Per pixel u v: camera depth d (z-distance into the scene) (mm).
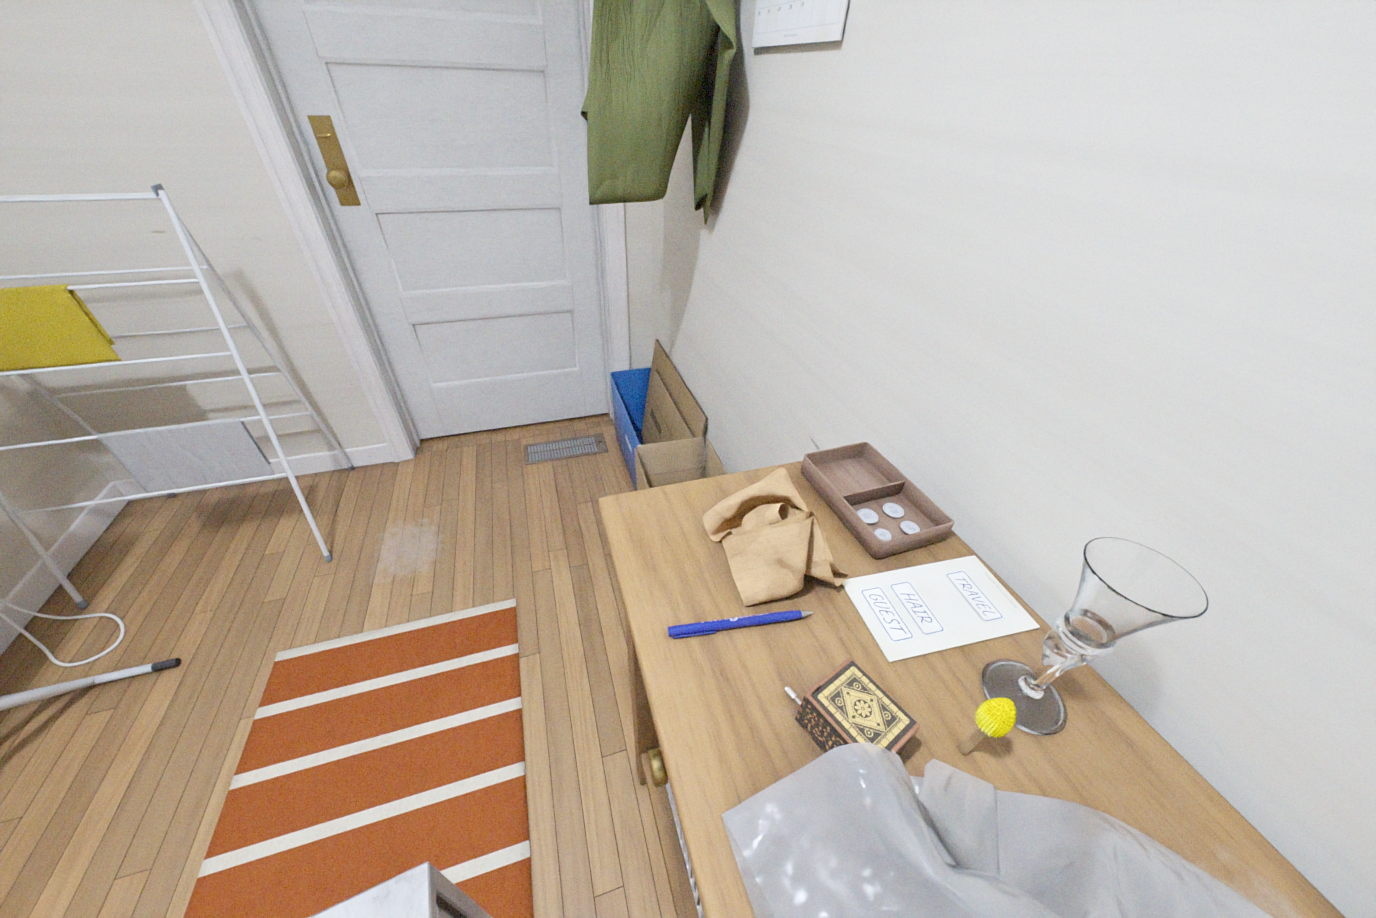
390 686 1194
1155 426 376
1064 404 439
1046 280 436
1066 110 398
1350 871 315
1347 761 308
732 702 393
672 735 372
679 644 432
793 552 446
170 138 1187
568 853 952
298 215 1341
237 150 1235
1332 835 320
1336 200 276
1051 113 410
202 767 1049
